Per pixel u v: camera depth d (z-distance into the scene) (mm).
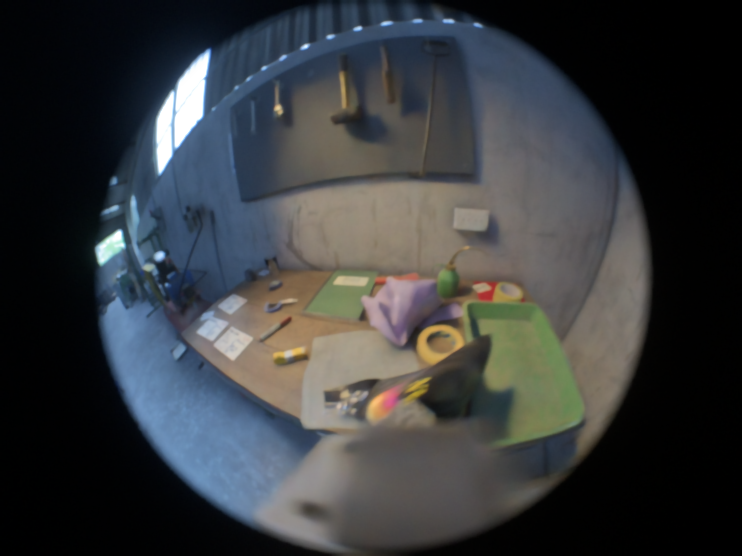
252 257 1005
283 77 412
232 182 763
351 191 665
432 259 723
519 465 440
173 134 664
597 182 300
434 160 514
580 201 386
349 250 803
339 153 575
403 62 335
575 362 533
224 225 942
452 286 585
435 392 150
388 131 498
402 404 129
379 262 795
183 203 971
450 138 459
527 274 624
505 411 251
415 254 732
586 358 453
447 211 611
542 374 289
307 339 503
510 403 262
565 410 178
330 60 360
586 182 333
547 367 298
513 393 280
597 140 202
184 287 891
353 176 632
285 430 842
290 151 603
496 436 212
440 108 410
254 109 480
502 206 536
